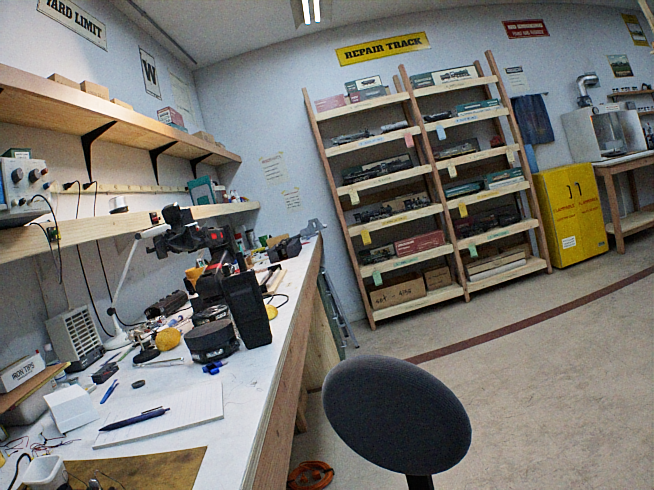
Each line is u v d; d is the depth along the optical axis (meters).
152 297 1.974
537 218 3.651
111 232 1.151
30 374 0.766
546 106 3.944
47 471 0.429
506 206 3.890
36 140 1.202
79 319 1.116
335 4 3.232
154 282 2.046
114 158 1.880
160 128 1.924
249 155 3.959
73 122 1.354
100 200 1.667
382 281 4.079
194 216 2.005
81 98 1.155
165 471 0.448
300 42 3.822
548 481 1.290
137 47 2.399
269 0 2.827
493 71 3.497
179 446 0.518
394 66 3.875
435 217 4.022
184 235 1.070
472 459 1.623
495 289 3.824
